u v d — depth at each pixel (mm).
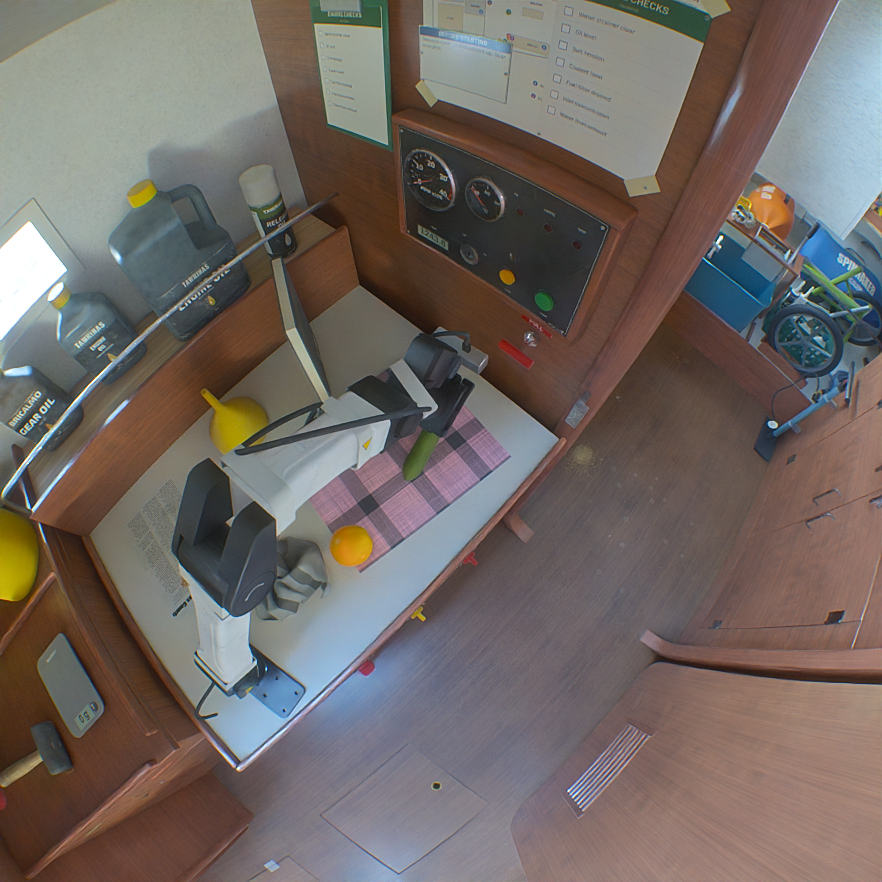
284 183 758
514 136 384
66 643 461
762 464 1629
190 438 738
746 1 128
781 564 1046
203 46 413
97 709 421
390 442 485
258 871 899
